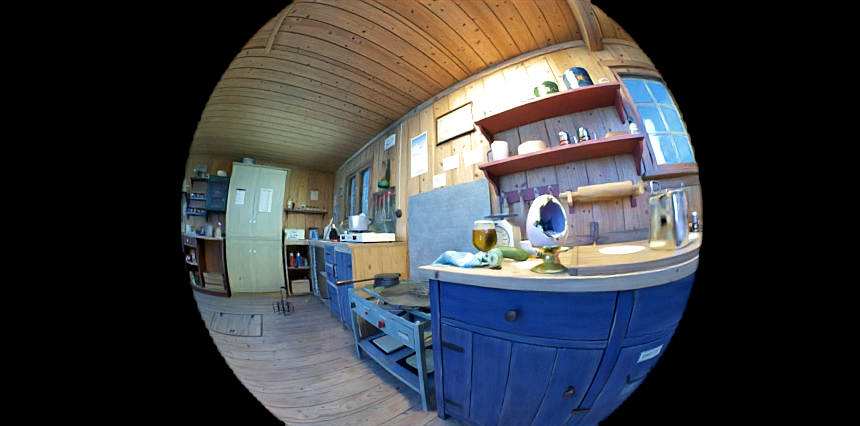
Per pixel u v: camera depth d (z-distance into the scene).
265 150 1.900
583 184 0.798
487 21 0.723
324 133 1.928
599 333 0.279
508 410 0.374
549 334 0.364
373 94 1.430
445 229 1.353
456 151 1.366
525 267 0.511
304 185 2.841
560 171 0.885
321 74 1.026
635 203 0.585
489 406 0.422
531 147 0.815
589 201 0.717
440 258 0.656
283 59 0.697
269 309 1.461
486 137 1.101
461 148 1.337
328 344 1.153
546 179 0.938
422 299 0.883
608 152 0.654
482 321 0.494
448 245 1.327
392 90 1.418
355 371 0.886
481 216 1.170
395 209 1.808
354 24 0.660
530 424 0.302
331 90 1.250
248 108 0.978
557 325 0.356
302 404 0.412
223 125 0.918
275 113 1.269
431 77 1.295
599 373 0.237
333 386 0.678
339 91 1.292
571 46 0.712
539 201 0.436
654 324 0.169
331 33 0.670
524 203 1.020
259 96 0.925
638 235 0.562
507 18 0.670
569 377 0.293
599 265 0.299
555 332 0.355
